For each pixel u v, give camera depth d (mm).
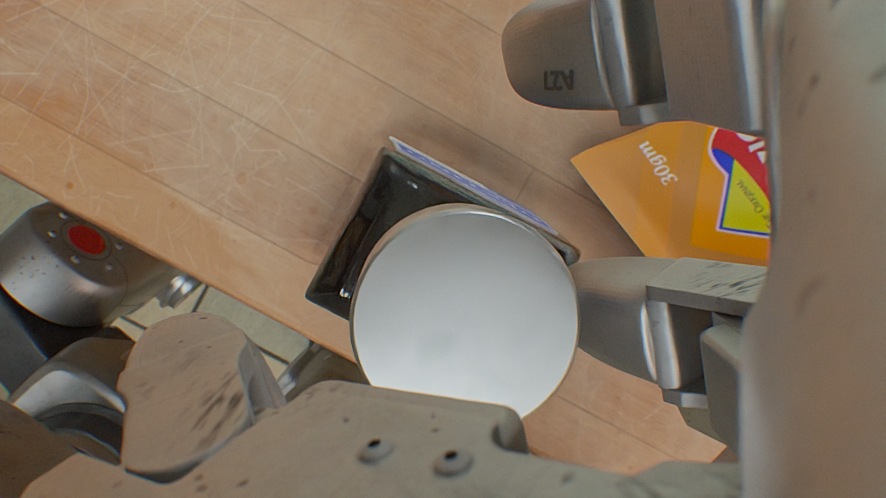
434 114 291
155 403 66
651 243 283
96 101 283
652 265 141
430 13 287
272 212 292
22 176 285
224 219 291
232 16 283
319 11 285
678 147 267
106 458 357
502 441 50
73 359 395
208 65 284
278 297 296
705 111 93
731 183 262
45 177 285
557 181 297
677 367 134
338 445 52
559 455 310
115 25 281
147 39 282
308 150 290
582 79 122
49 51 280
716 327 117
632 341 137
